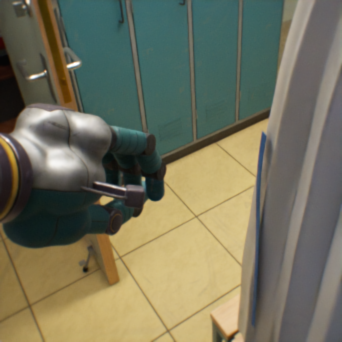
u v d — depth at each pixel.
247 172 2.350
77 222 0.445
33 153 0.397
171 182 2.319
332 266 0.584
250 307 0.843
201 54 2.124
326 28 0.436
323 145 0.483
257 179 0.630
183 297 1.784
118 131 0.475
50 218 0.428
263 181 0.641
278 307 0.775
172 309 1.744
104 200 2.241
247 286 0.839
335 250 0.566
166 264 1.914
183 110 2.254
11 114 2.905
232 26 2.142
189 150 2.474
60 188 0.399
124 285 1.842
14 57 1.863
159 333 1.669
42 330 1.703
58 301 1.799
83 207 0.432
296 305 0.700
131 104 2.044
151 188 0.580
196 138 2.425
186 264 1.908
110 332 1.682
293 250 0.647
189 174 2.361
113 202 0.573
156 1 1.834
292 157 0.571
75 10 1.659
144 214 2.151
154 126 2.199
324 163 0.501
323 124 0.465
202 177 2.337
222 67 2.249
